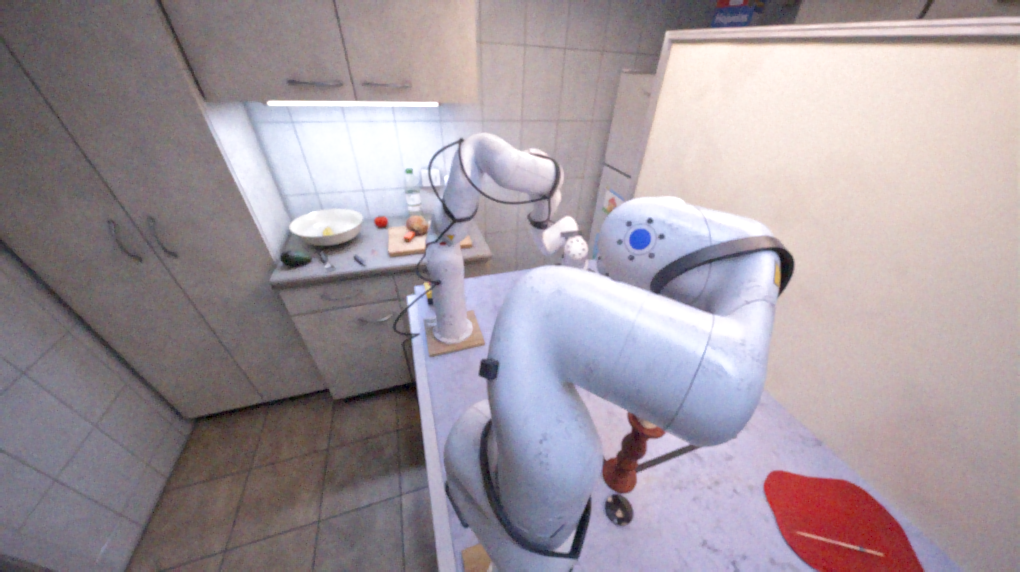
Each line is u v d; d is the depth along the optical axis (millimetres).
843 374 733
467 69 1154
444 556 584
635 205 276
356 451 1594
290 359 1573
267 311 1392
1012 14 738
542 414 210
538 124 1657
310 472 1504
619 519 635
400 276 1386
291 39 963
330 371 1561
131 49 845
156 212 1065
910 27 542
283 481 1467
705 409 176
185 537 1281
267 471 1498
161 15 844
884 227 628
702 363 179
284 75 1004
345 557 1260
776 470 732
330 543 1293
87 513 1101
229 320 1360
